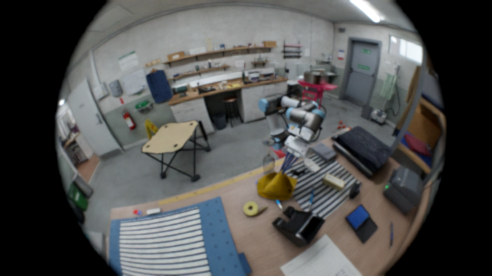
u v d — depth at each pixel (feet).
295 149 1.442
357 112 9.255
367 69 8.036
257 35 7.344
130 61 5.036
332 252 0.884
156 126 7.966
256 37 7.405
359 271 0.535
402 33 3.026
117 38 3.756
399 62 4.603
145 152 4.147
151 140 4.932
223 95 8.893
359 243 0.846
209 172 5.606
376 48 6.289
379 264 0.449
